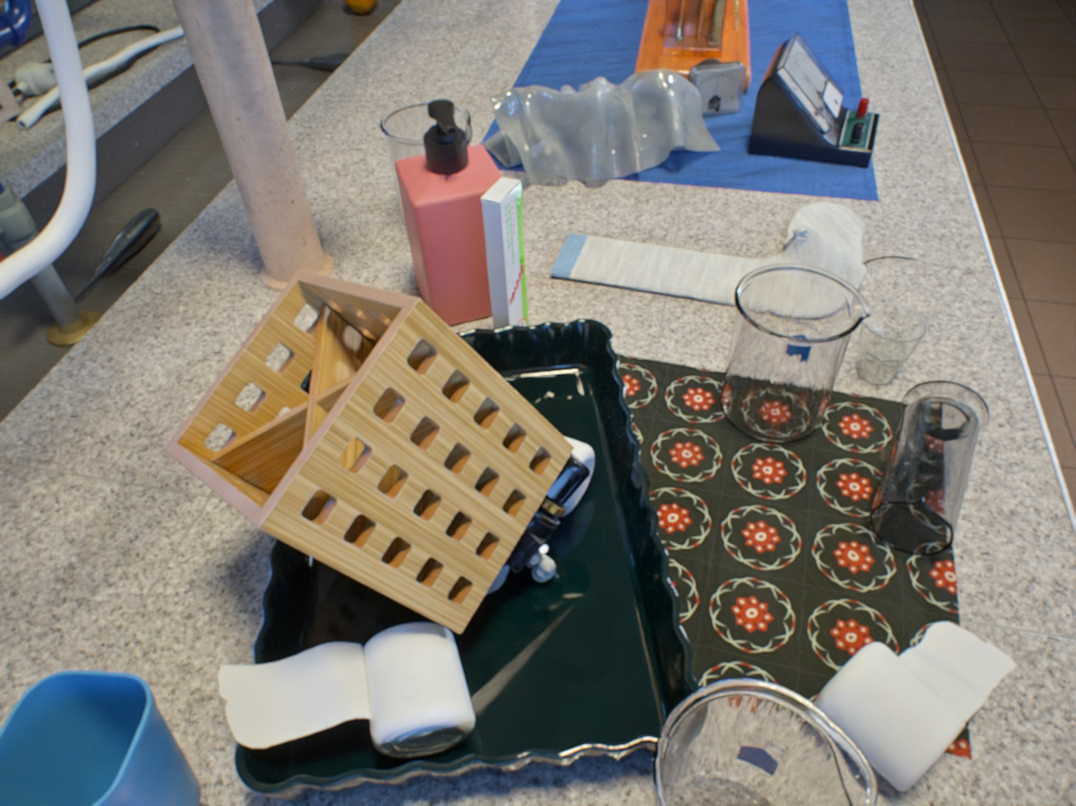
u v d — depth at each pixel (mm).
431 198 597
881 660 410
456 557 414
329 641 472
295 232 695
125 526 544
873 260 736
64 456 591
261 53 597
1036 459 563
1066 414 1778
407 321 357
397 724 388
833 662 459
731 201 817
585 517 529
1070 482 1642
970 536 519
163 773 368
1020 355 640
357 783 389
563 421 593
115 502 559
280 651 443
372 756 423
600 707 438
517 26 1178
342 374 434
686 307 696
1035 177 2499
